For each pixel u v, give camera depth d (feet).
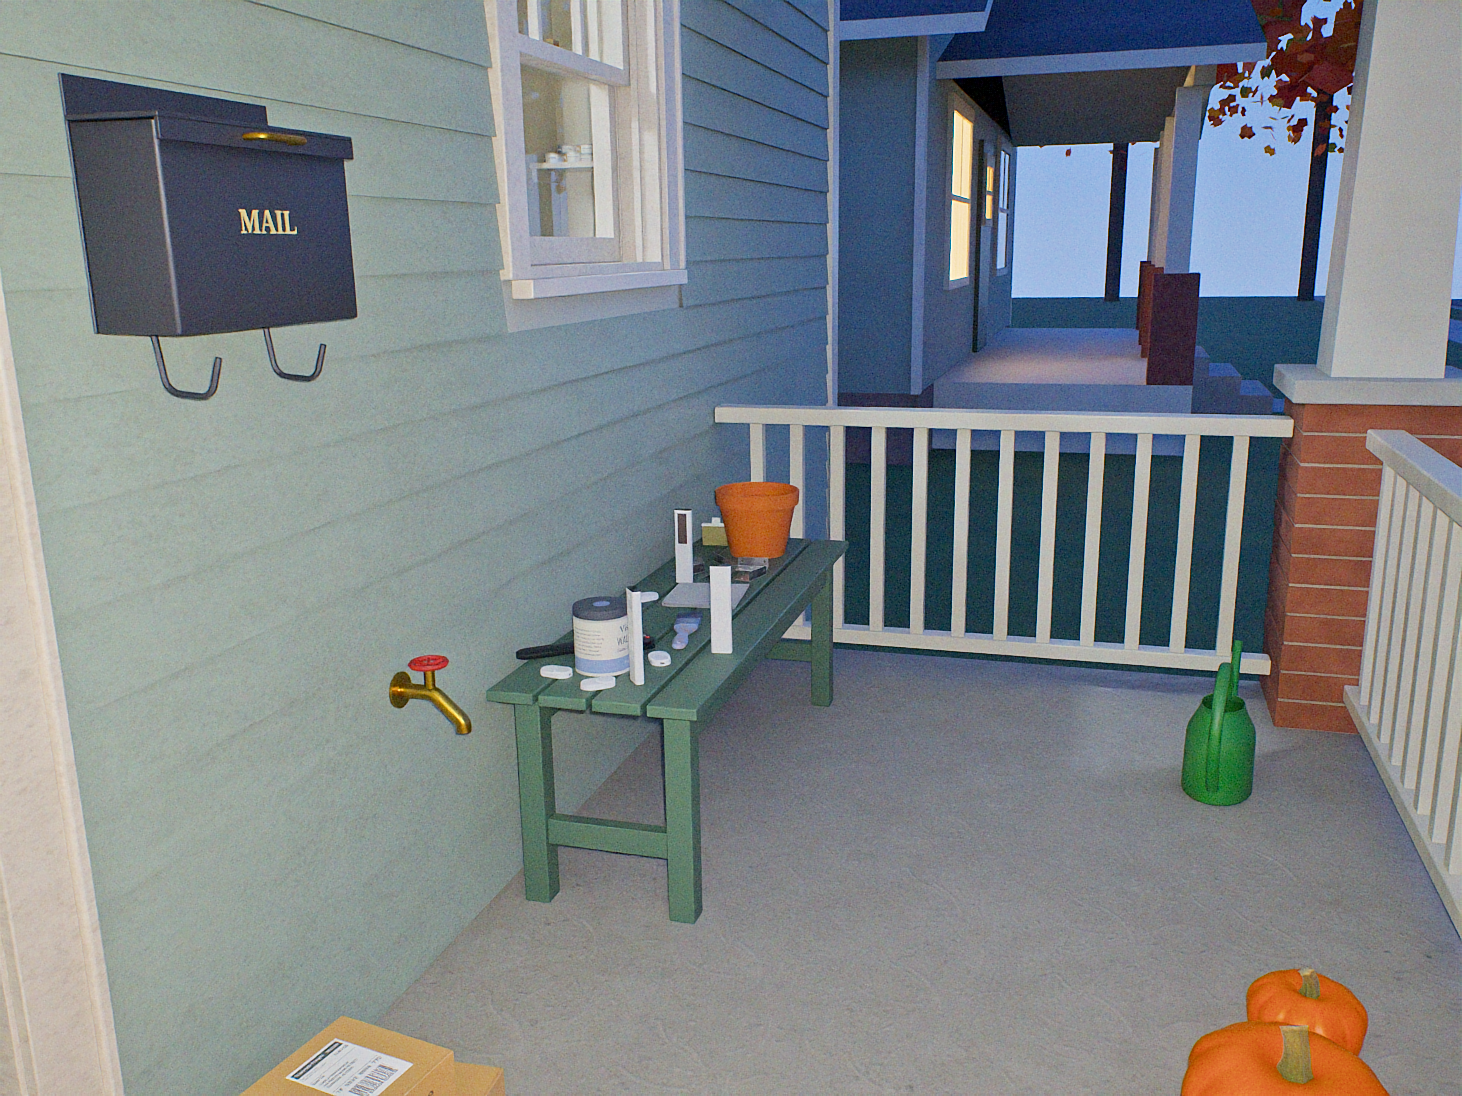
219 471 5.225
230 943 5.444
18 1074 4.430
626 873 8.148
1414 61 9.227
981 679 11.670
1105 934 7.353
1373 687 9.283
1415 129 9.315
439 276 6.833
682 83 10.384
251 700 5.470
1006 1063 6.213
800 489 11.630
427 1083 4.999
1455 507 7.128
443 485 6.995
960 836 8.588
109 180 4.340
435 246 6.740
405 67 6.389
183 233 4.395
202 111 4.964
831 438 11.431
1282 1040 5.478
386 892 6.636
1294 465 10.077
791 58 13.664
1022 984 6.870
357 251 6.049
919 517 11.371
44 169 4.266
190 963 5.213
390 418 6.393
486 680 7.595
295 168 4.968
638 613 7.300
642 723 10.252
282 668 5.675
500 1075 5.428
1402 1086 6.015
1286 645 10.211
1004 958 7.121
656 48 9.824
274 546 5.596
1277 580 10.658
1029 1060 6.233
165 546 4.921
